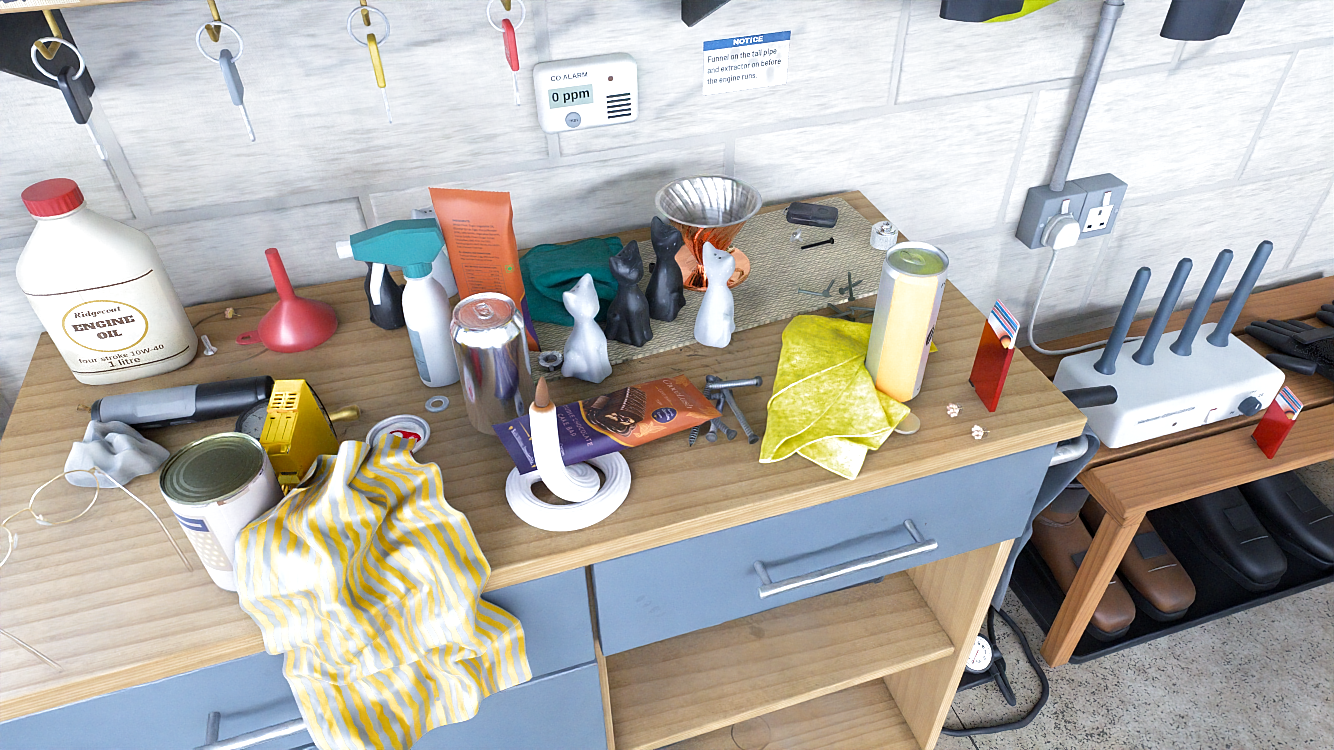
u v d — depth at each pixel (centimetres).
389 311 94.4
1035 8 102.6
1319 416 136.5
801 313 97.6
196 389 83.4
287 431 70.6
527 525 75.0
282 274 90.7
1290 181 149.1
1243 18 123.7
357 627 66.2
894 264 78.0
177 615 68.5
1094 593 138.4
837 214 110.8
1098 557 133.8
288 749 78.7
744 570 83.0
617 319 91.0
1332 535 164.5
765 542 81.2
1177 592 155.6
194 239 96.9
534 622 77.7
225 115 90.1
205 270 99.5
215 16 52.3
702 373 90.1
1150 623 158.2
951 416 84.7
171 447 82.6
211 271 99.8
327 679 69.1
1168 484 126.0
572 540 73.7
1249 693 148.7
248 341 94.1
